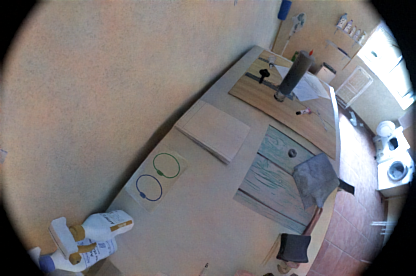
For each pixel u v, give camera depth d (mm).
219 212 303
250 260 229
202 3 218
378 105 1022
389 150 853
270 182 338
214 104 475
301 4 1101
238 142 369
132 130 298
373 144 1294
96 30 102
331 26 1016
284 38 1870
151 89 282
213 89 514
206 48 371
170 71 302
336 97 1753
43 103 85
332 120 447
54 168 128
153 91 293
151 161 365
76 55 100
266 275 194
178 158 371
